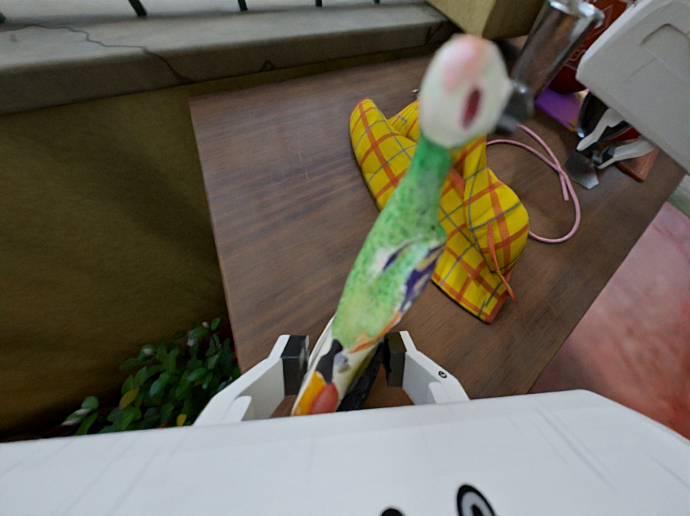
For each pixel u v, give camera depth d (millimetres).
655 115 196
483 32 303
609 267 197
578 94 359
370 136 188
